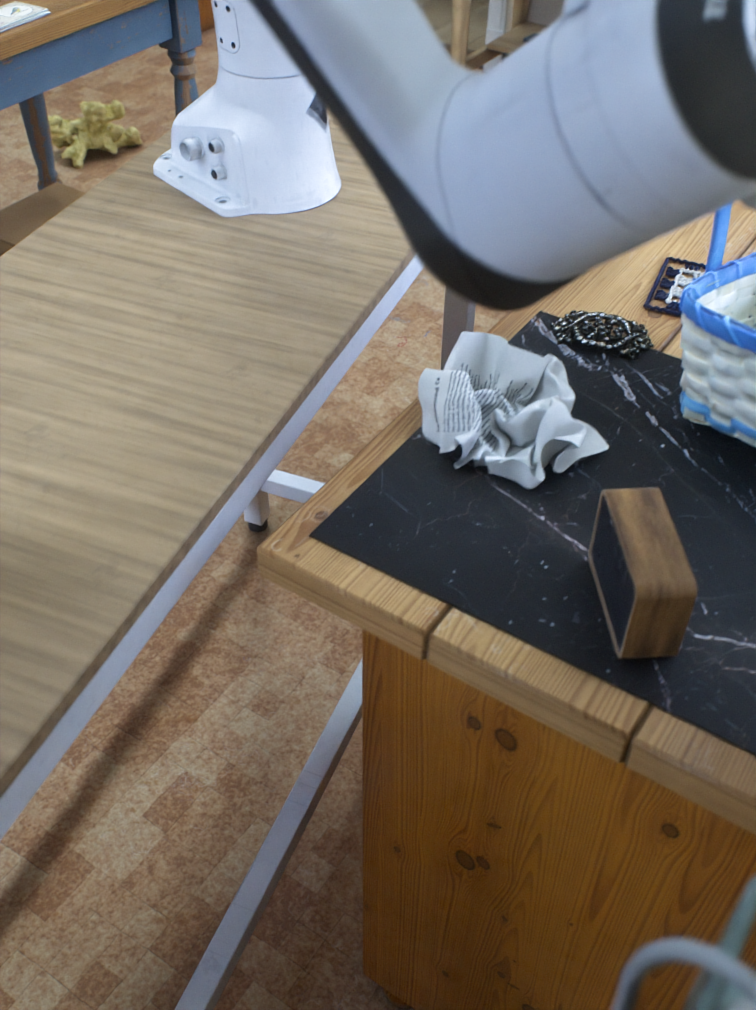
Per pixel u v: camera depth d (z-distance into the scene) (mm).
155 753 1525
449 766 849
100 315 988
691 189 383
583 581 744
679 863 746
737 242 1110
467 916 988
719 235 828
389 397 2165
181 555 768
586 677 683
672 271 1057
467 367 882
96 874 1387
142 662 1648
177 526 777
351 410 2131
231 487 820
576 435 799
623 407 894
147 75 3450
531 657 695
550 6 3266
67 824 1440
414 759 875
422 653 725
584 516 793
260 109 1076
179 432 859
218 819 1447
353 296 1016
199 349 948
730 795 625
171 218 1130
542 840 833
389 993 1243
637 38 361
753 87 359
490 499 807
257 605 1738
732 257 1087
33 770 656
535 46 406
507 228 428
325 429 2085
